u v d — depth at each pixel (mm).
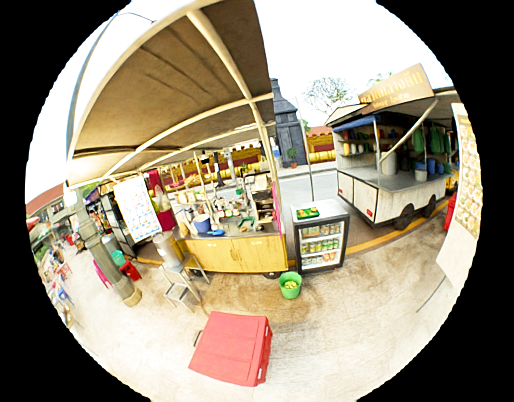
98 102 162
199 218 1796
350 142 2628
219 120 782
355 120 1622
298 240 1375
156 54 151
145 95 289
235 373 340
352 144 2492
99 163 568
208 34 135
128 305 1132
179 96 387
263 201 1584
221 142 1667
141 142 670
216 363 411
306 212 1503
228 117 761
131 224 1167
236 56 255
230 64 260
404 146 2125
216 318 797
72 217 3906
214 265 1653
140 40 72
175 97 379
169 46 144
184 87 337
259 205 1736
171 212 1976
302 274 1569
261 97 516
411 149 2046
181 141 1002
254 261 1512
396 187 1186
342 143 2679
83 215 891
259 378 328
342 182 2743
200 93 417
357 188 2088
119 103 242
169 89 322
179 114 526
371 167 2481
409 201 1352
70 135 559
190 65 242
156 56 158
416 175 1138
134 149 688
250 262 1527
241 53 243
